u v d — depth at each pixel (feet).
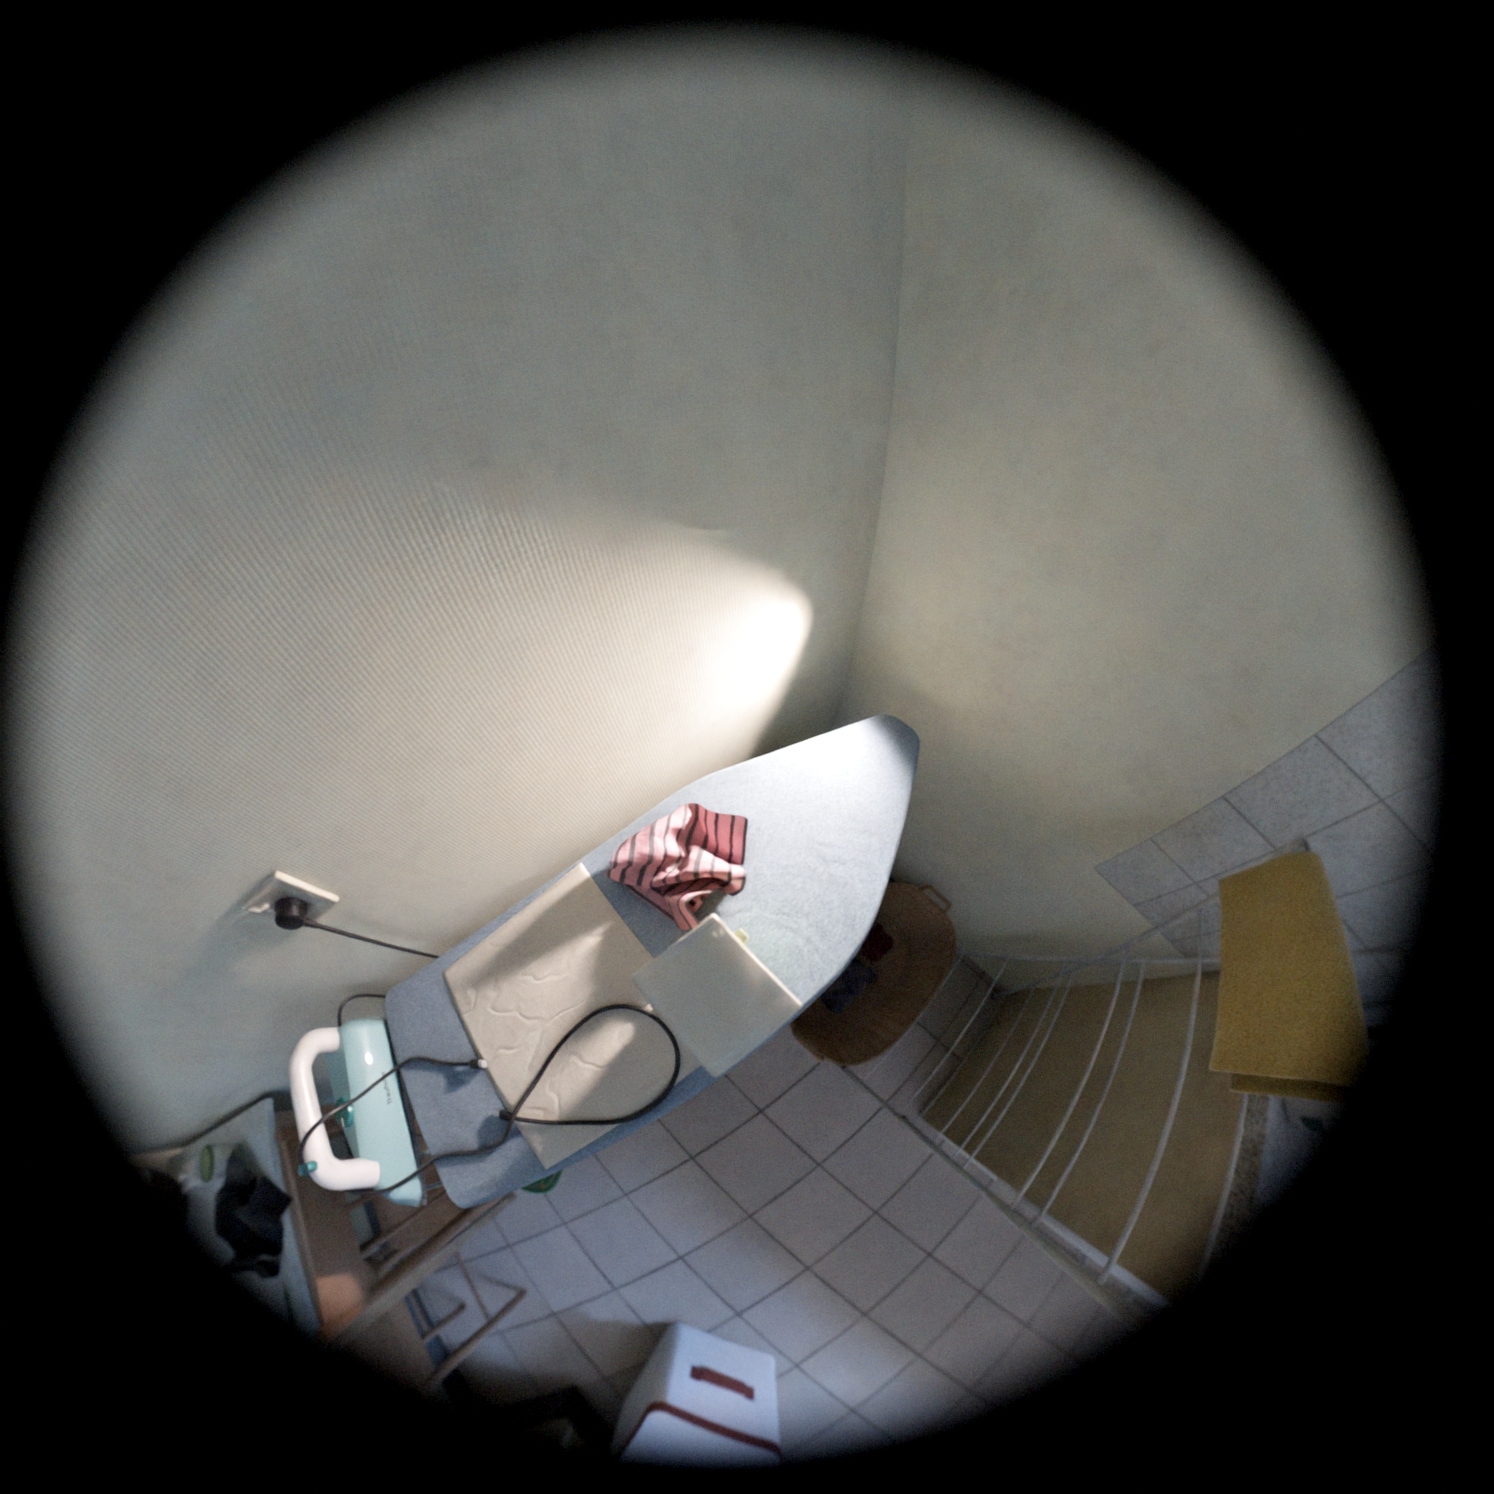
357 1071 0.469
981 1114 1.210
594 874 1.302
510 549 0.613
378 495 0.328
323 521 0.271
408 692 0.612
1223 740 0.431
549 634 0.831
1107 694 0.904
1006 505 0.902
